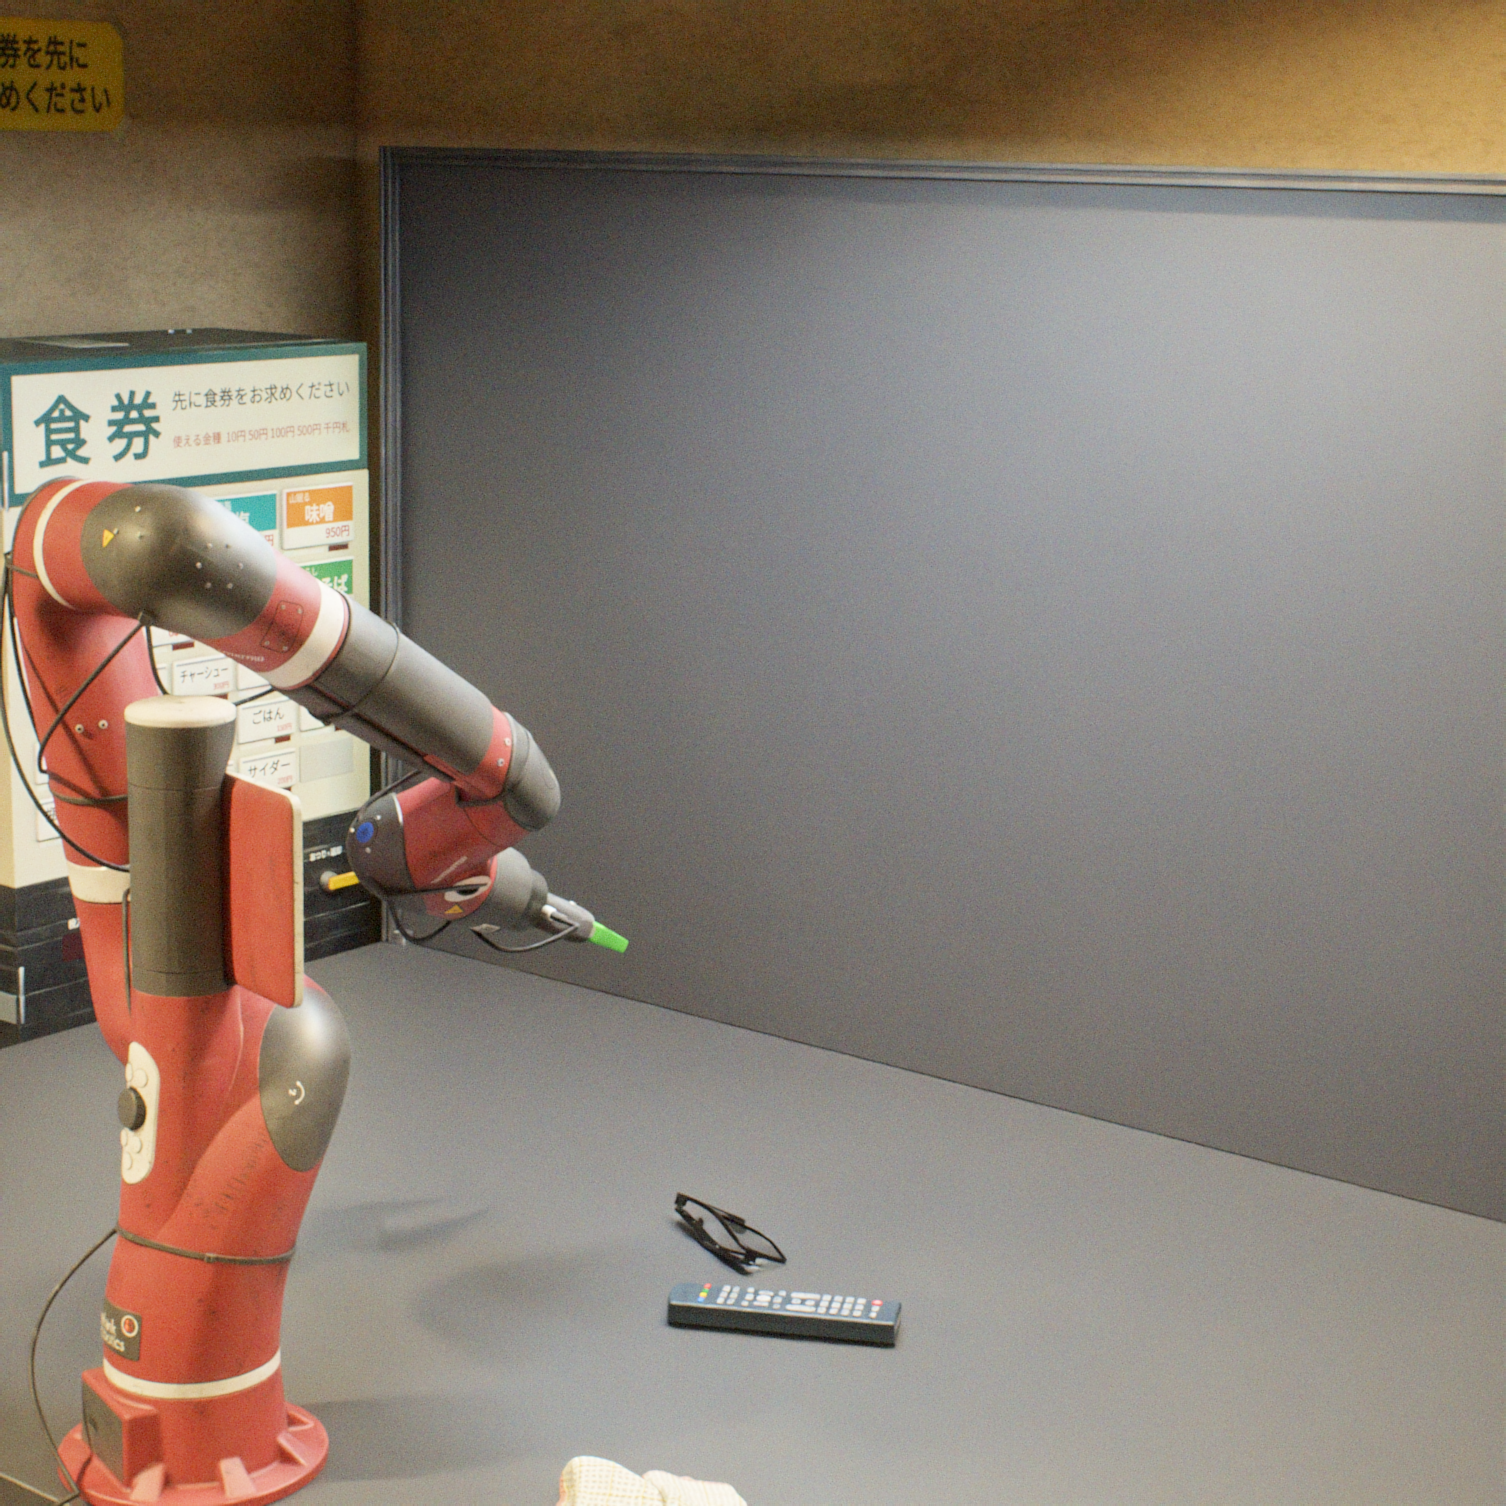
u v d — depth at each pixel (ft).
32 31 12.040
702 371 10.864
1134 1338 8.369
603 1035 11.093
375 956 12.095
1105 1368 8.159
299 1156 7.222
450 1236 9.038
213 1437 7.257
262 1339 7.310
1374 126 10.473
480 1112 10.190
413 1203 9.310
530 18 12.834
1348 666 9.385
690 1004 11.373
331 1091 7.290
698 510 10.976
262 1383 7.343
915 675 10.462
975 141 11.516
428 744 7.596
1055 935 10.252
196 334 12.503
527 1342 8.255
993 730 10.287
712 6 12.212
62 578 7.239
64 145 12.260
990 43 11.407
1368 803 9.414
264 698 12.193
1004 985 10.422
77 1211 9.183
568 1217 9.217
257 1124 7.185
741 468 10.817
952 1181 9.606
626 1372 8.068
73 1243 8.919
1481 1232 9.247
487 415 11.579
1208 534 9.632
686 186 10.781
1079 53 11.170
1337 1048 9.619
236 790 7.026
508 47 12.938
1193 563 9.684
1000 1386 8.027
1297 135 10.663
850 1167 9.718
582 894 11.646
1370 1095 9.568
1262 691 9.594
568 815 11.629
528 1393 7.921
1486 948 9.232
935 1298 8.629
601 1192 9.441
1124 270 9.681
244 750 12.145
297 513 12.162
